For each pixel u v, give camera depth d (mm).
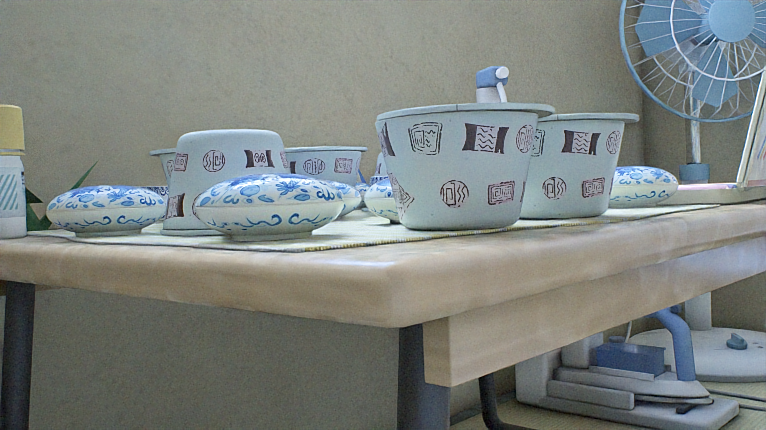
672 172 1771
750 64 1644
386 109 1124
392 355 1129
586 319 367
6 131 508
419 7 1184
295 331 987
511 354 317
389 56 1130
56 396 752
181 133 862
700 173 1546
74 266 385
